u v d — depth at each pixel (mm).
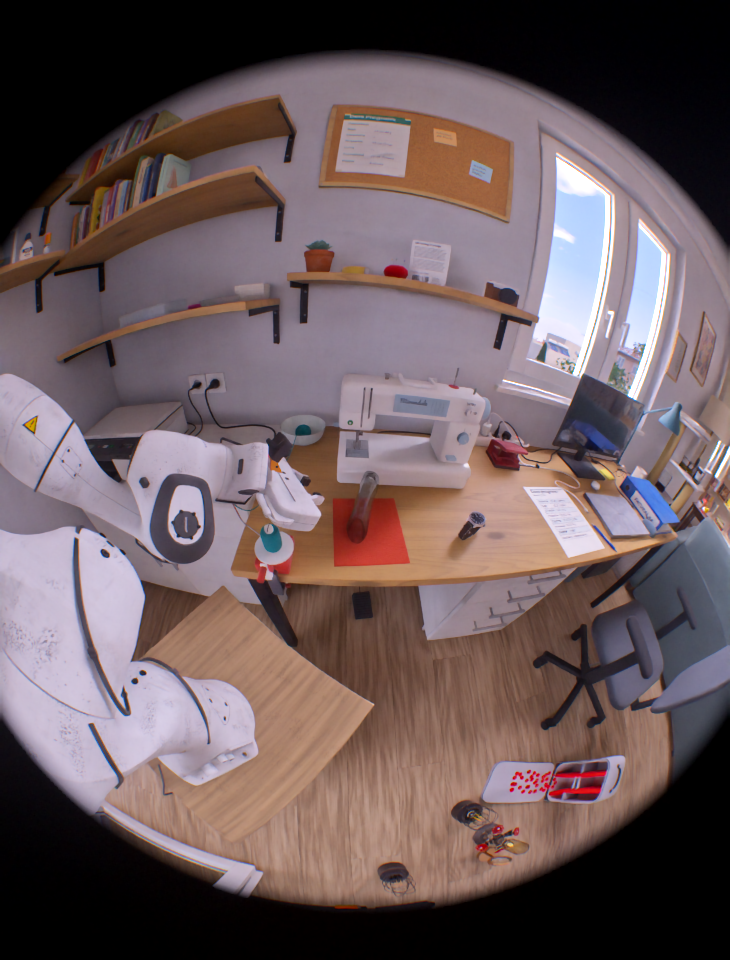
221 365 809
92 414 665
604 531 633
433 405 587
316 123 224
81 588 83
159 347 718
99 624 84
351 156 342
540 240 527
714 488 1262
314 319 737
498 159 287
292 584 1209
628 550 566
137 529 289
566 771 378
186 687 174
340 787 496
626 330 648
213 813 105
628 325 626
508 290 536
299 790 187
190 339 725
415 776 540
